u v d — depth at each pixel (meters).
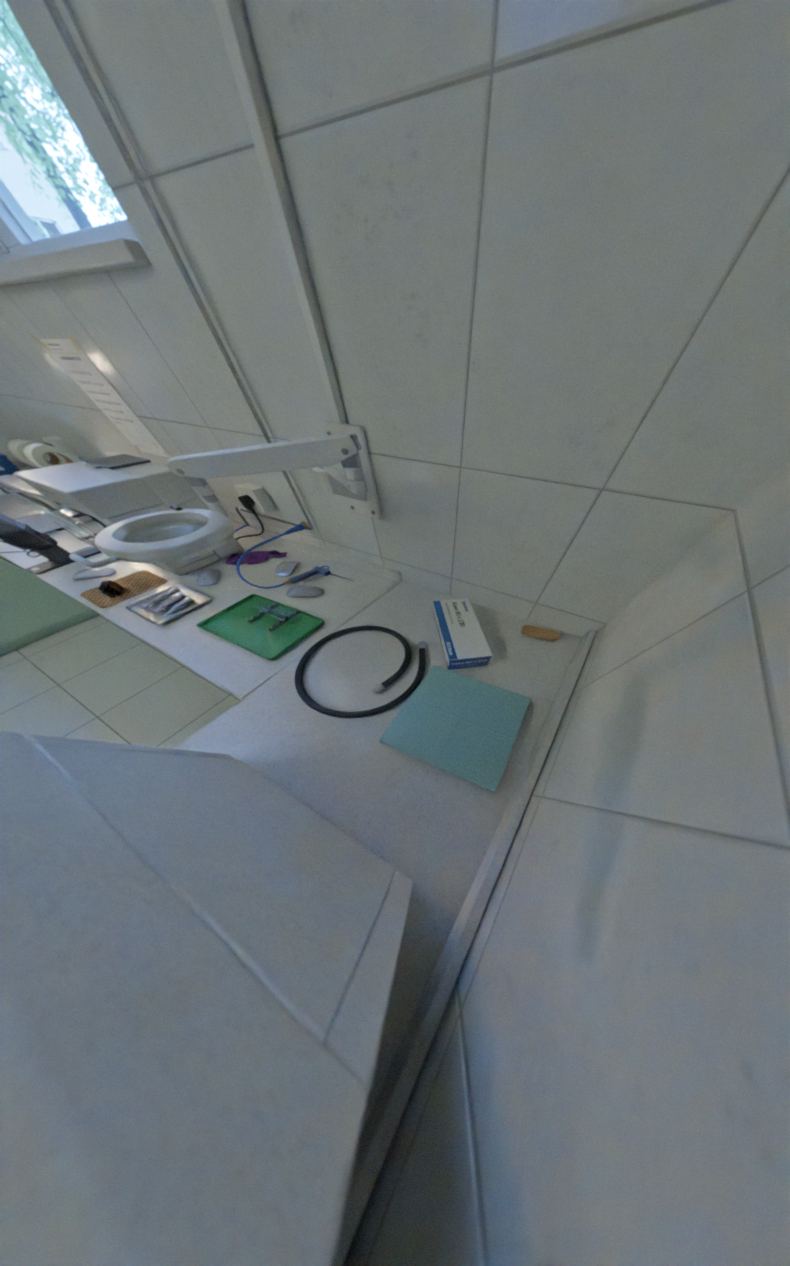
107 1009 0.104
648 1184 0.095
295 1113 0.104
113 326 0.566
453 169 0.250
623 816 0.212
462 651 0.590
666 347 0.278
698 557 0.374
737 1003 0.101
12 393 1.030
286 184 0.302
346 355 0.415
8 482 1.065
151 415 0.756
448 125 0.234
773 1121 0.081
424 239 0.291
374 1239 0.189
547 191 0.239
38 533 0.821
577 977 0.167
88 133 0.341
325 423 0.515
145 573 0.872
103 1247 0.068
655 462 0.355
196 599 0.785
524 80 0.207
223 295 0.424
